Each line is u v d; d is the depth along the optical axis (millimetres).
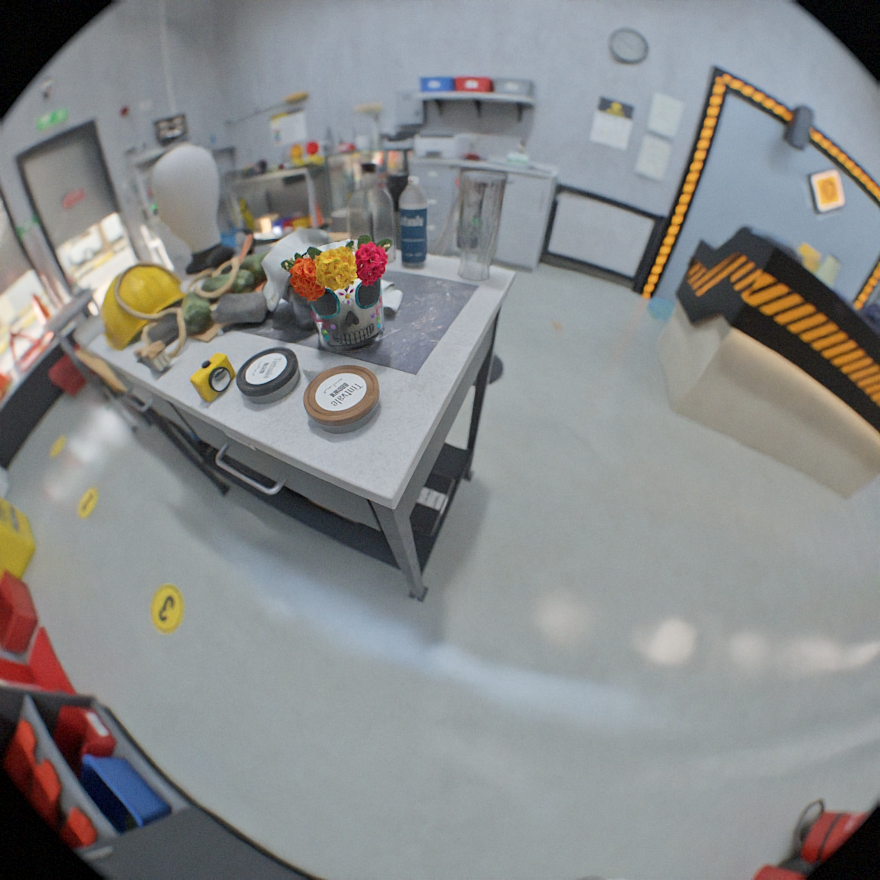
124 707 468
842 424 928
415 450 299
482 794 545
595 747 623
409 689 746
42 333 1176
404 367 369
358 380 317
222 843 237
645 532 1086
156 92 914
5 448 810
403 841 427
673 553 1029
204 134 1806
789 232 1291
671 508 1154
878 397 654
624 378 1655
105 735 307
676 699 687
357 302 319
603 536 1076
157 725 483
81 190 915
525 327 1879
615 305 2258
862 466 959
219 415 311
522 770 593
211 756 486
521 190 1881
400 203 462
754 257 786
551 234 2349
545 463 1263
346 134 2078
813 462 1203
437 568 986
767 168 1041
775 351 930
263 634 787
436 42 1217
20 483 831
